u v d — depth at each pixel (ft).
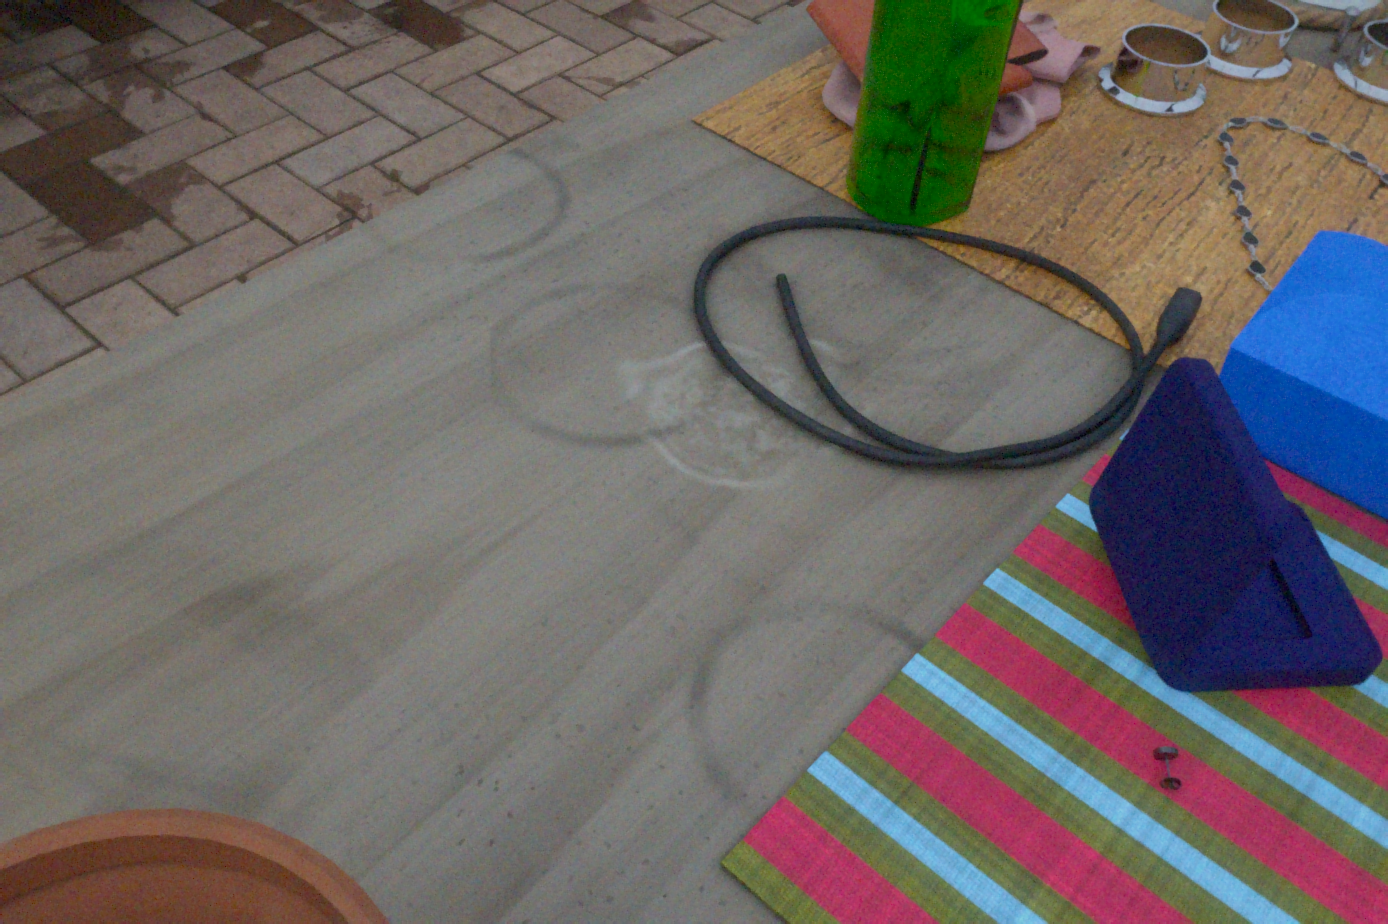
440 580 1.469
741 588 1.485
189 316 1.779
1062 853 1.257
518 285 1.869
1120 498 1.449
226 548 1.486
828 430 1.656
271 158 6.675
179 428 1.622
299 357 1.731
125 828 0.824
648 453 1.635
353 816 1.253
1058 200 2.099
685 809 1.278
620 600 1.463
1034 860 1.250
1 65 7.193
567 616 1.442
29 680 1.344
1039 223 2.048
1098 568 1.526
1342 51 2.552
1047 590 1.497
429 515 1.540
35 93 7.000
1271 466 1.669
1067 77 2.311
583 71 7.511
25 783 1.260
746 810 1.281
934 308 1.883
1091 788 1.311
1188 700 1.396
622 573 1.491
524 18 7.955
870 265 1.951
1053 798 1.301
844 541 1.546
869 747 1.332
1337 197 2.152
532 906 1.198
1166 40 2.389
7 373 5.405
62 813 1.239
